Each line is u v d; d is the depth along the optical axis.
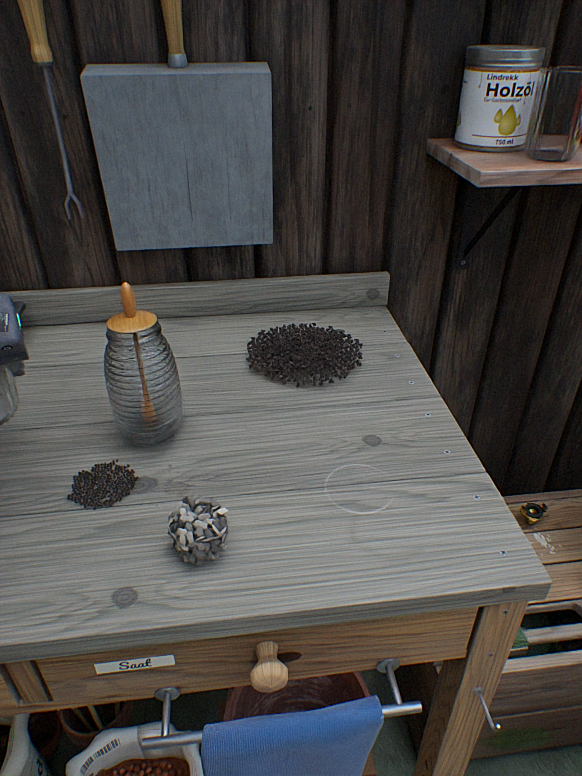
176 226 0.817
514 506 1.212
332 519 0.561
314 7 0.728
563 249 0.970
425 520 0.559
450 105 0.814
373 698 0.537
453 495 0.588
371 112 0.806
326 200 0.888
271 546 0.533
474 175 0.687
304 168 0.837
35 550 0.530
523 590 0.502
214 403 0.725
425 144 0.840
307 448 0.651
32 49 0.671
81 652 0.470
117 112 0.709
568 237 0.960
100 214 0.843
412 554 0.525
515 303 1.016
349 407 0.717
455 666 0.619
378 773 1.083
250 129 0.742
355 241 0.910
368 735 0.537
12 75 0.727
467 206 0.897
